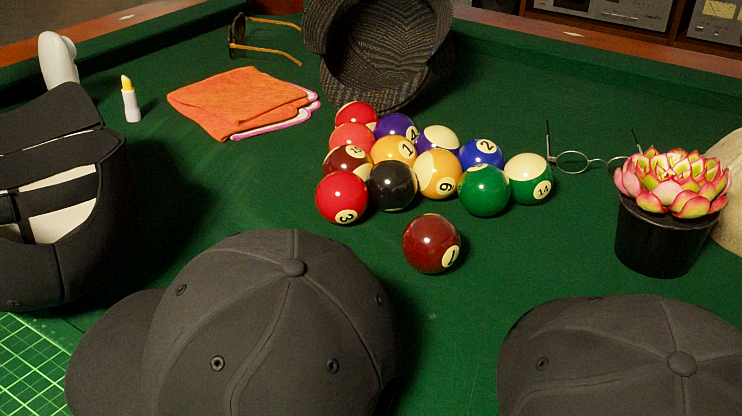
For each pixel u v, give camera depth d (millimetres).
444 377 532
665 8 2032
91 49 1012
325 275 437
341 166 719
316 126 897
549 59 1050
